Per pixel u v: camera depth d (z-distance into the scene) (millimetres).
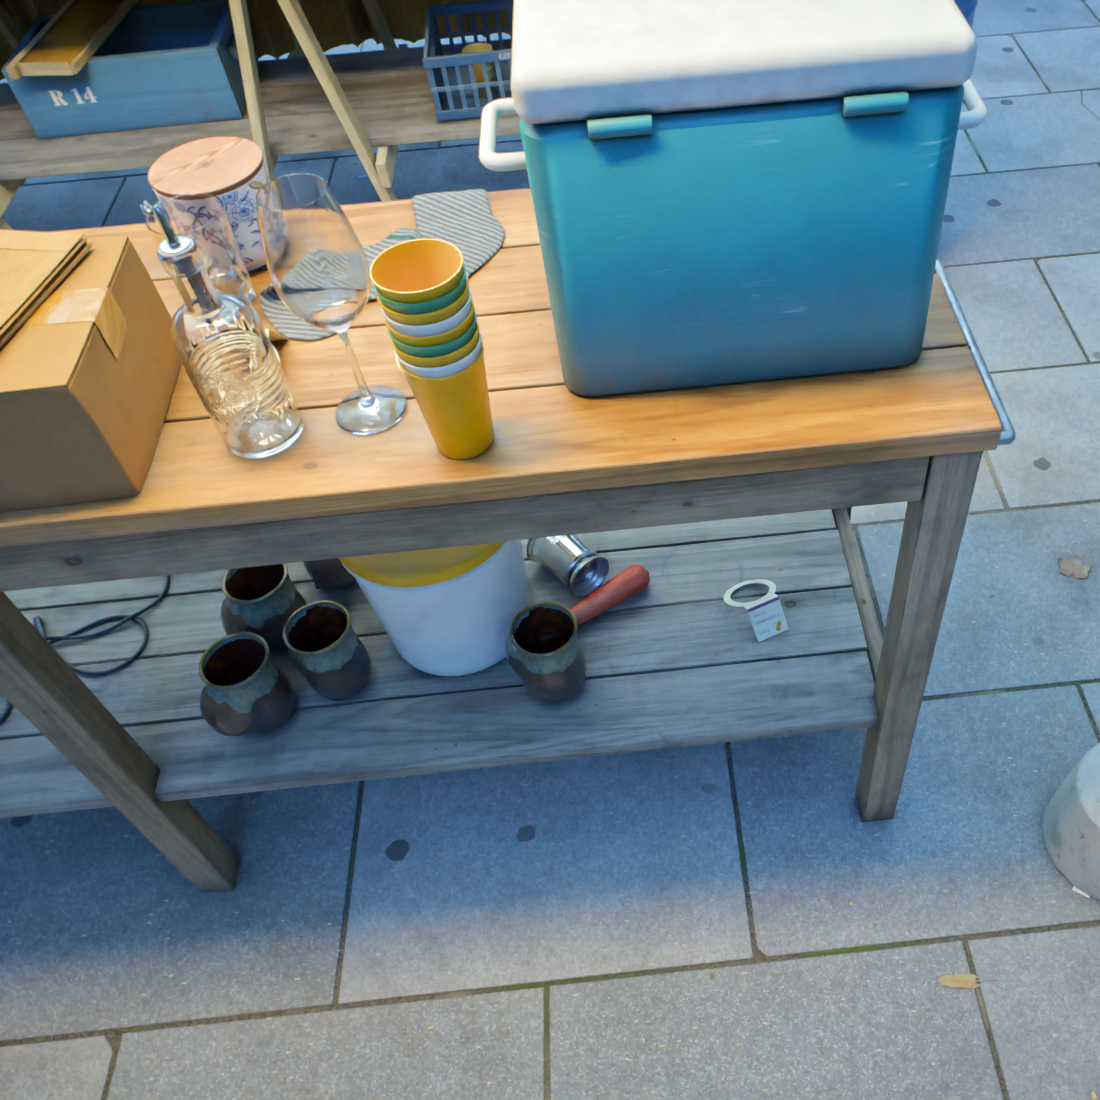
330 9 2814
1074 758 1625
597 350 951
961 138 2846
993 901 1486
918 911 1481
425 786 1645
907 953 1444
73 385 848
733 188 839
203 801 1646
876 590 1856
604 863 1549
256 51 2859
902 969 1430
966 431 946
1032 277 2427
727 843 1560
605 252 873
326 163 2914
